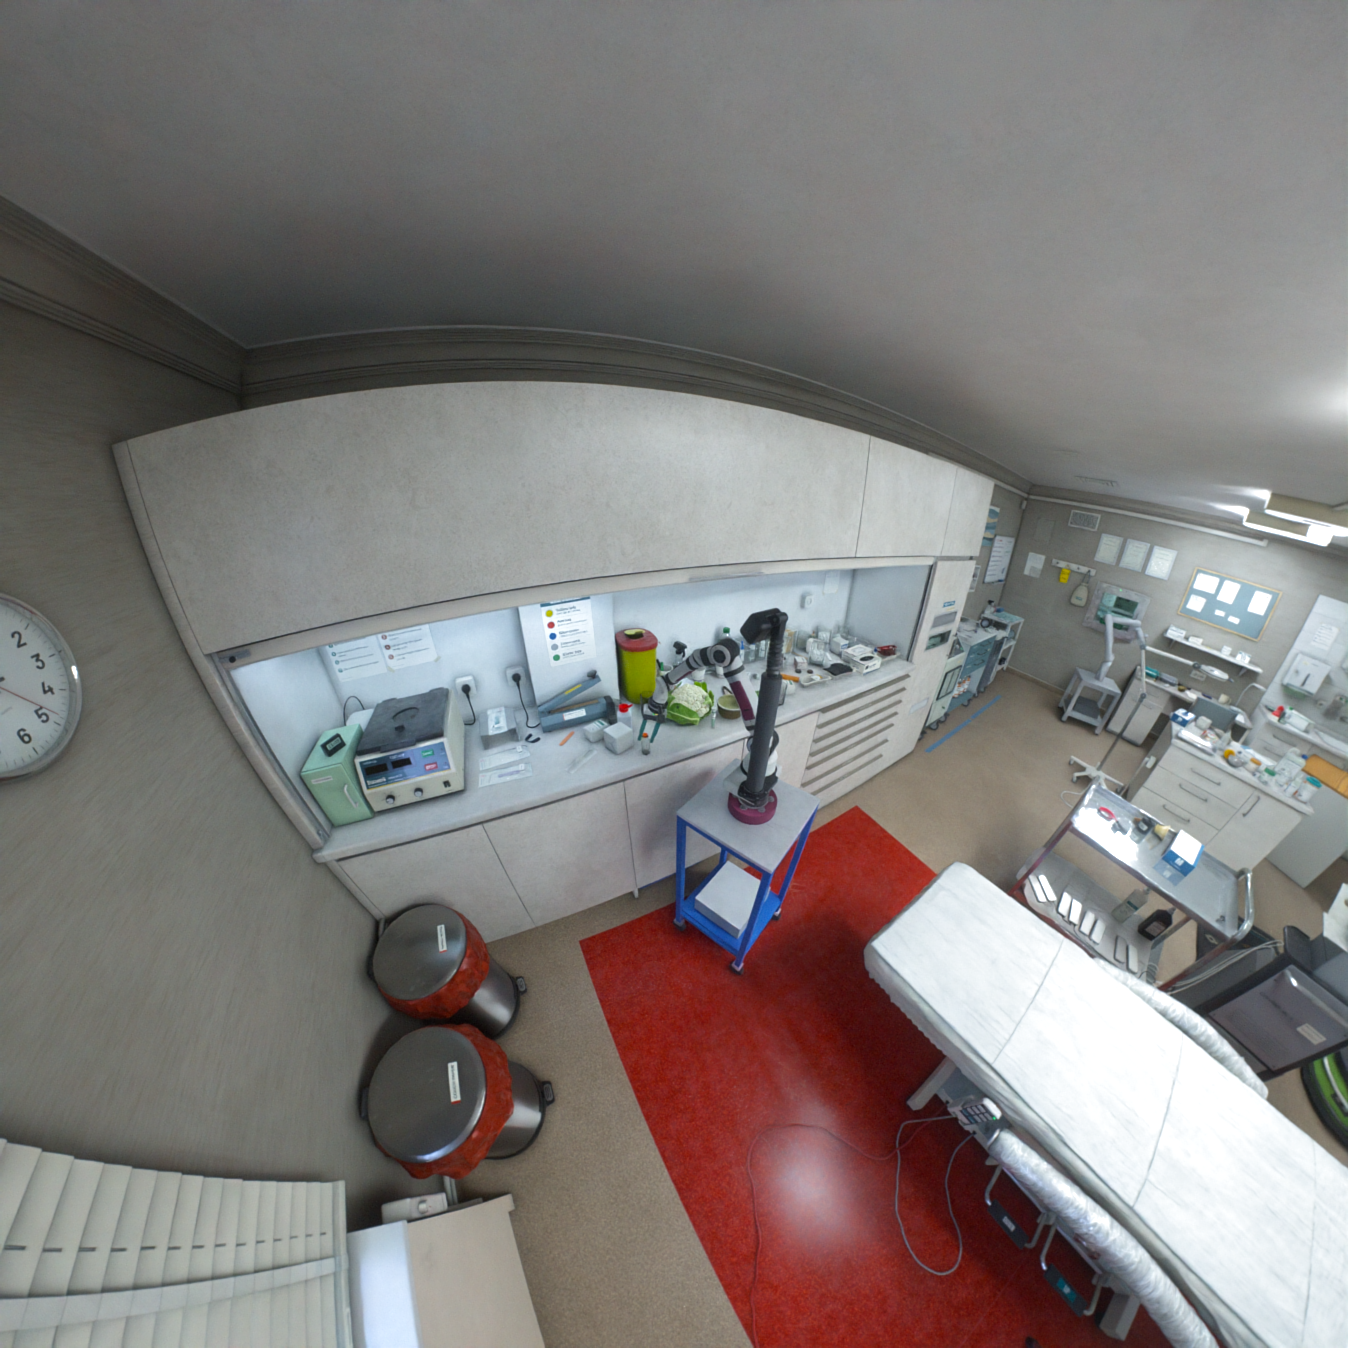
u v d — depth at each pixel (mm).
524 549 848
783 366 1354
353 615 710
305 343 669
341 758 908
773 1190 676
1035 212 293
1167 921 901
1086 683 2776
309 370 743
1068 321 542
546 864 1342
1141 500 2291
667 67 191
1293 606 1284
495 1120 589
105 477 301
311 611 656
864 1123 824
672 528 1006
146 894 308
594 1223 593
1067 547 3172
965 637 2745
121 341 259
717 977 1403
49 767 203
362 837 927
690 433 903
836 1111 878
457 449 679
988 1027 642
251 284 385
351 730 1038
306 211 287
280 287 434
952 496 1602
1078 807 1158
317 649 1105
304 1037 507
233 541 513
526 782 1207
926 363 1068
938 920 967
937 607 1982
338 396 514
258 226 269
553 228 504
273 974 516
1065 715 3007
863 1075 977
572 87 211
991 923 916
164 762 422
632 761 1321
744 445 988
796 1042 1128
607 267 667
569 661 1483
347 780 913
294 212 278
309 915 727
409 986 813
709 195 431
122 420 313
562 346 1061
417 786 1042
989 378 1044
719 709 1548
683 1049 1131
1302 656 1231
